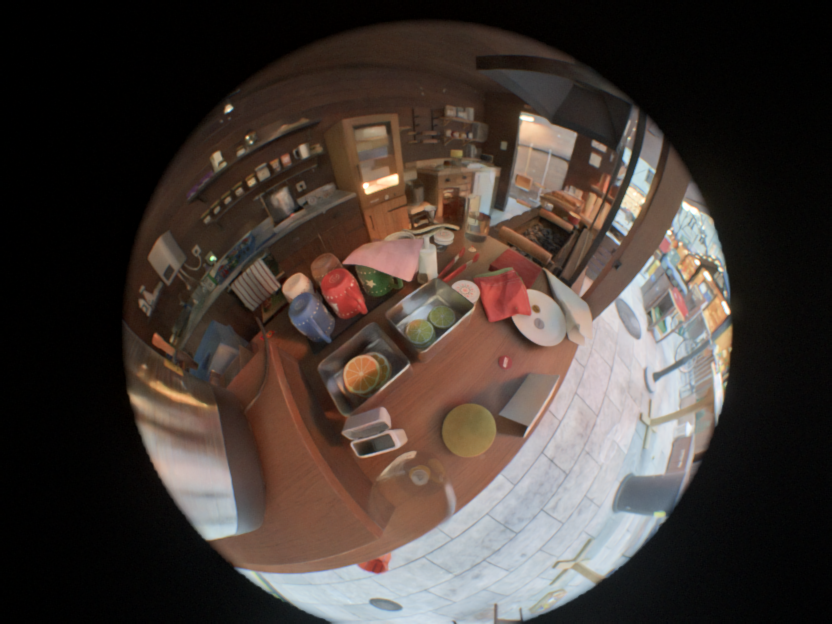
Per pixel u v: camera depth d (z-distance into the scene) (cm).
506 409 25.3
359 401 27.2
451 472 21.2
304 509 10.2
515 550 44.1
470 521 67.1
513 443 22.8
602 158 67.6
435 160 172.0
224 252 78.0
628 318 139.5
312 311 27.6
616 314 144.0
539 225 100.2
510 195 321.6
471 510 72.1
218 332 51.3
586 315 34.5
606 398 97.7
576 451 81.6
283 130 40.3
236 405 13.7
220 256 76.0
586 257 36.6
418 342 31.0
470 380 29.0
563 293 38.0
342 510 11.2
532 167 227.0
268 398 17.8
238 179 48.4
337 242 127.5
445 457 22.6
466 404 25.7
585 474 68.1
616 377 105.2
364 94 55.6
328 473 14.4
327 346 33.2
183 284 45.9
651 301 127.1
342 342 33.6
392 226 161.8
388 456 22.8
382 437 24.5
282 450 14.3
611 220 22.8
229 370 27.1
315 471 13.5
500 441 23.2
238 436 10.3
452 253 46.6
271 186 79.8
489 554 46.5
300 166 86.3
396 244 35.0
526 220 90.9
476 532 61.0
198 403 6.5
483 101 105.9
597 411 94.1
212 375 13.5
